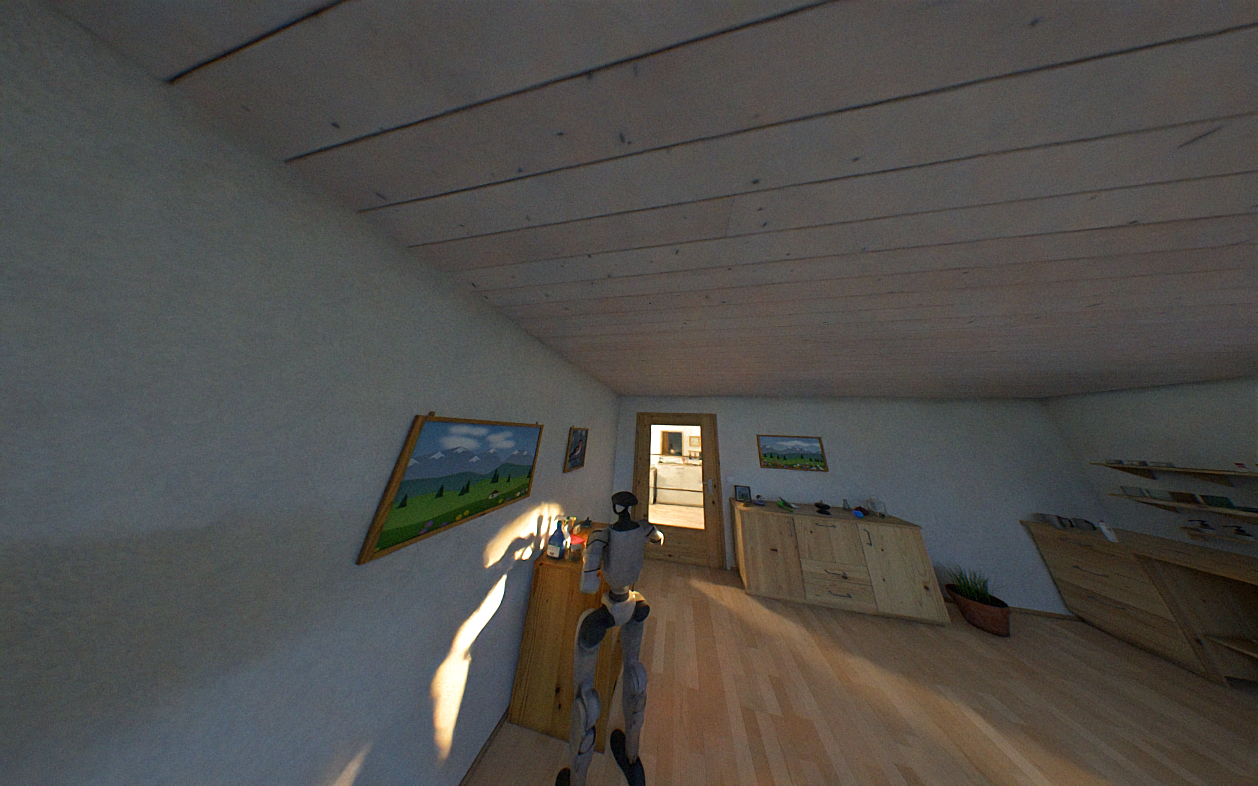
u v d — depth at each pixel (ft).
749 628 5.351
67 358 1.016
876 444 8.179
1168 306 2.729
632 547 3.570
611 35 1.019
